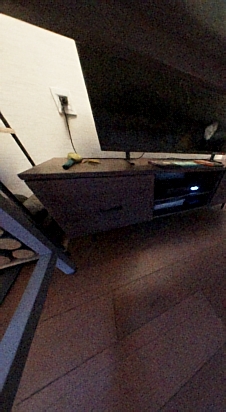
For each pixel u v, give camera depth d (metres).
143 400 0.297
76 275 0.554
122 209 0.577
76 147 0.652
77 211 0.481
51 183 0.377
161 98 0.508
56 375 0.320
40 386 0.304
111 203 0.526
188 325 0.426
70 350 0.359
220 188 0.846
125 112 0.487
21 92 0.466
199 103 0.587
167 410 0.288
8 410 0.190
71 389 0.304
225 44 0.229
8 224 0.297
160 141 0.628
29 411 0.276
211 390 0.315
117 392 0.304
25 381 0.309
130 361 0.348
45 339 0.375
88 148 0.678
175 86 0.502
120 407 0.287
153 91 0.481
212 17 0.183
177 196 0.734
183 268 0.621
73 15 0.162
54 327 0.399
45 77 0.467
